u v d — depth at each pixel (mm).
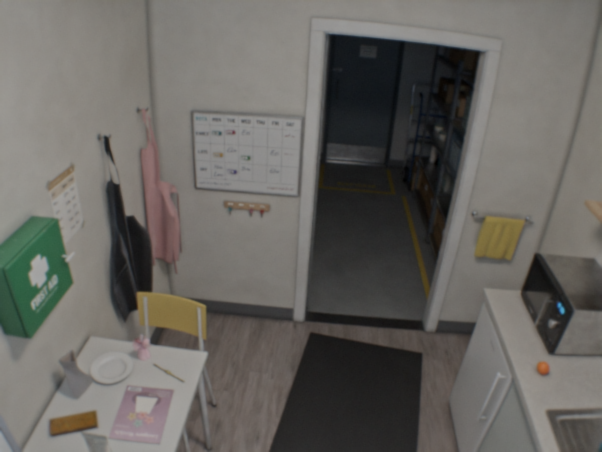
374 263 4177
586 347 1888
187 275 3316
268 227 3060
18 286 1366
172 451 1630
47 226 1536
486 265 3078
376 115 5994
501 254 2941
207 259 3230
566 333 1853
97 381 1889
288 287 3297
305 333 3330
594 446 1489
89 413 1712
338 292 3776
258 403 2753
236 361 3049
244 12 2382
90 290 2123
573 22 2223
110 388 1864
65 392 1813
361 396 2606
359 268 4095
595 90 2290
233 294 3370
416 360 2876
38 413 1674
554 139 2586
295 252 3143
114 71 2131
